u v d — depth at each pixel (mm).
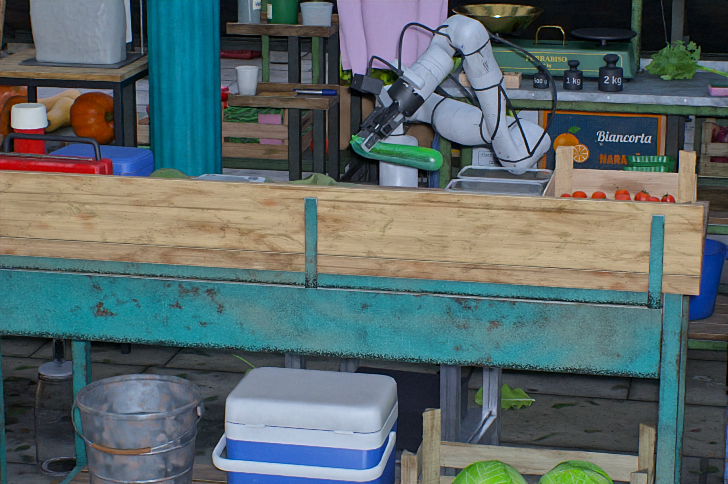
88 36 5582
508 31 5375
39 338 5817
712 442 4946
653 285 3368
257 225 3499
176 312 3603
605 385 5393
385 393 3843
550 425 5069
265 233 3500
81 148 4063
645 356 3431
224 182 3493
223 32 6826
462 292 3476
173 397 4113
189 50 5530
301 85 5776
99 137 6849
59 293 3644
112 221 3558
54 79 5498
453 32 3927
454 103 4260
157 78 5585
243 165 6651
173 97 5564
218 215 3510
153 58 5577
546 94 5197
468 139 4220
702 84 5309
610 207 3352
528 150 4054
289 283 3542
